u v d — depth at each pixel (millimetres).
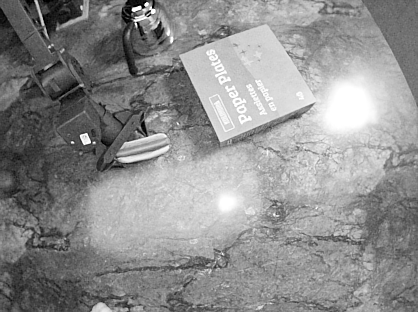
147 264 508
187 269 499
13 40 682
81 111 352
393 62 549
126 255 515
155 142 518
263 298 474
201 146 547
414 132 508
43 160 576
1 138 605
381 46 561
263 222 505
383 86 538
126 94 588
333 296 458
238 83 509
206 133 552
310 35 581
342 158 515
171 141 555
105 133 452
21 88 631
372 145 514
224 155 539
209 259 500
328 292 462
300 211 503
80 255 522
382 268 457
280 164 525
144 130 537
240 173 529
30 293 511
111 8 655
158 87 583
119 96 589
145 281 501
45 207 551
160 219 524
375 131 519
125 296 497
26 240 539
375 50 559
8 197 567
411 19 893
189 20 617
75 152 571
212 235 509
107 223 532
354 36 572
